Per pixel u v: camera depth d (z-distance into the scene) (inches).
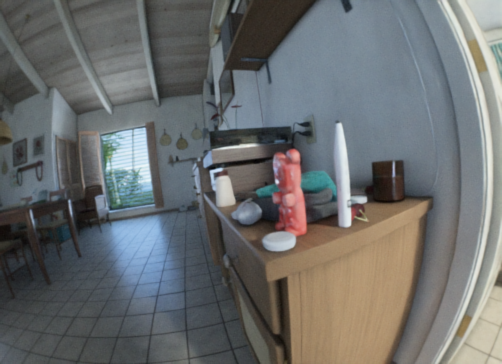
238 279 21.48
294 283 10.04
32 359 12.79
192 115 177.77
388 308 13.81
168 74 140.70
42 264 42.86
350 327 12.18
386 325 14.23
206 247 80.93
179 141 175.56
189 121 177.38
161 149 171.28
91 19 65.58
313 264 9.61
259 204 17.18
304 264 9.43
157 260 70.19
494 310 14.00
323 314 11.01
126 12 73.76
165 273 59.42
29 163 93.59
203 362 25.28
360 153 22.76
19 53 46.80
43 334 21.28
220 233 46.33
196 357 26.40
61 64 82.26
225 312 39.29
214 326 34.78
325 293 10.85
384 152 19.20
